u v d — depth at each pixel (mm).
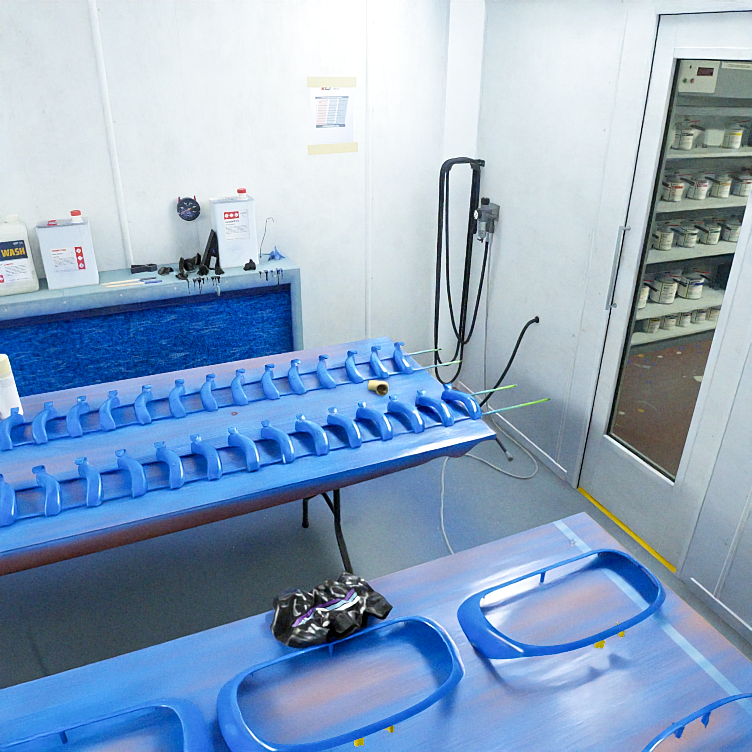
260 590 2306
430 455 1808
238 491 1616
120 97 2535
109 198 2679
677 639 1202
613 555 1416
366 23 2801
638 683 1114
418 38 2928
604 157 2356
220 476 1666
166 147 2687
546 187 2707
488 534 2599
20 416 1885
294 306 2922
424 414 1980
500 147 2962
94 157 2588
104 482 1639
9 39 2296
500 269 3144
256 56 2680
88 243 2543
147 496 1590
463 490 2866
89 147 2565
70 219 2583
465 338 3588
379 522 2661
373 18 2808
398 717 991
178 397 1978
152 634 2113
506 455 3101
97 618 2168
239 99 2726
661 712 1061
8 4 2248
